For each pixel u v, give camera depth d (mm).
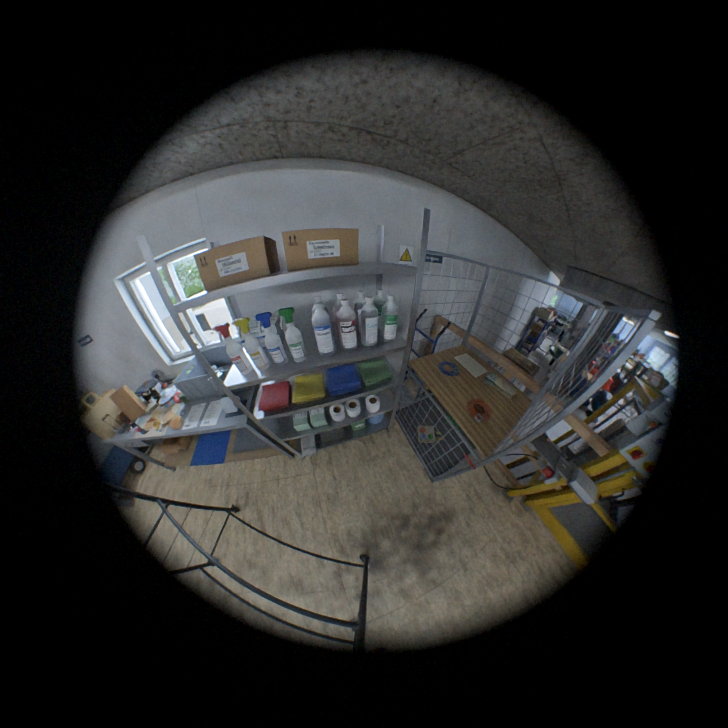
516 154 243
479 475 969
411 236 1044
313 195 639
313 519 717
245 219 555
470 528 614
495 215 1048
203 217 410
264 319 481
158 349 605
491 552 415
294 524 656
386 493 937
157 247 319
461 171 539
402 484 998
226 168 311
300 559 448
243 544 412
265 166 409
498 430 570
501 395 754
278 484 896
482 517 661
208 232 478
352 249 508
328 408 1114
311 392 787
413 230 1016
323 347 644
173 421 441
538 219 723
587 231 427
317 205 690
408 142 381
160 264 407
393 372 1013
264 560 371
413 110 190
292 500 812
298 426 882
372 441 1348
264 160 383
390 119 246
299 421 904
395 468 1122
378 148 445
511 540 434
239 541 418
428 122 237
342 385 822
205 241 531
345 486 976
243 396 765
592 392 140
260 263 399
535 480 790
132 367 463
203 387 640
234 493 712
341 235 460
